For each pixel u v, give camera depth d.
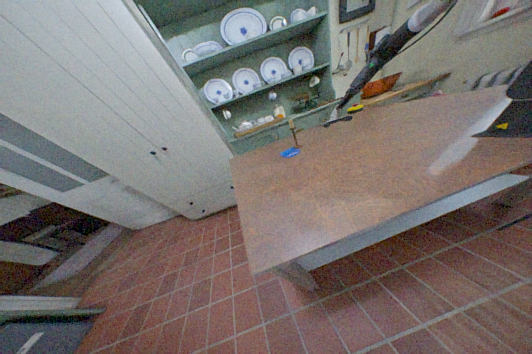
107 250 1.484
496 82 0.825
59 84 0.570
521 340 0.341
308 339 0.458
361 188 0.255
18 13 0.452
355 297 0.510
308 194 0.294
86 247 1.732
